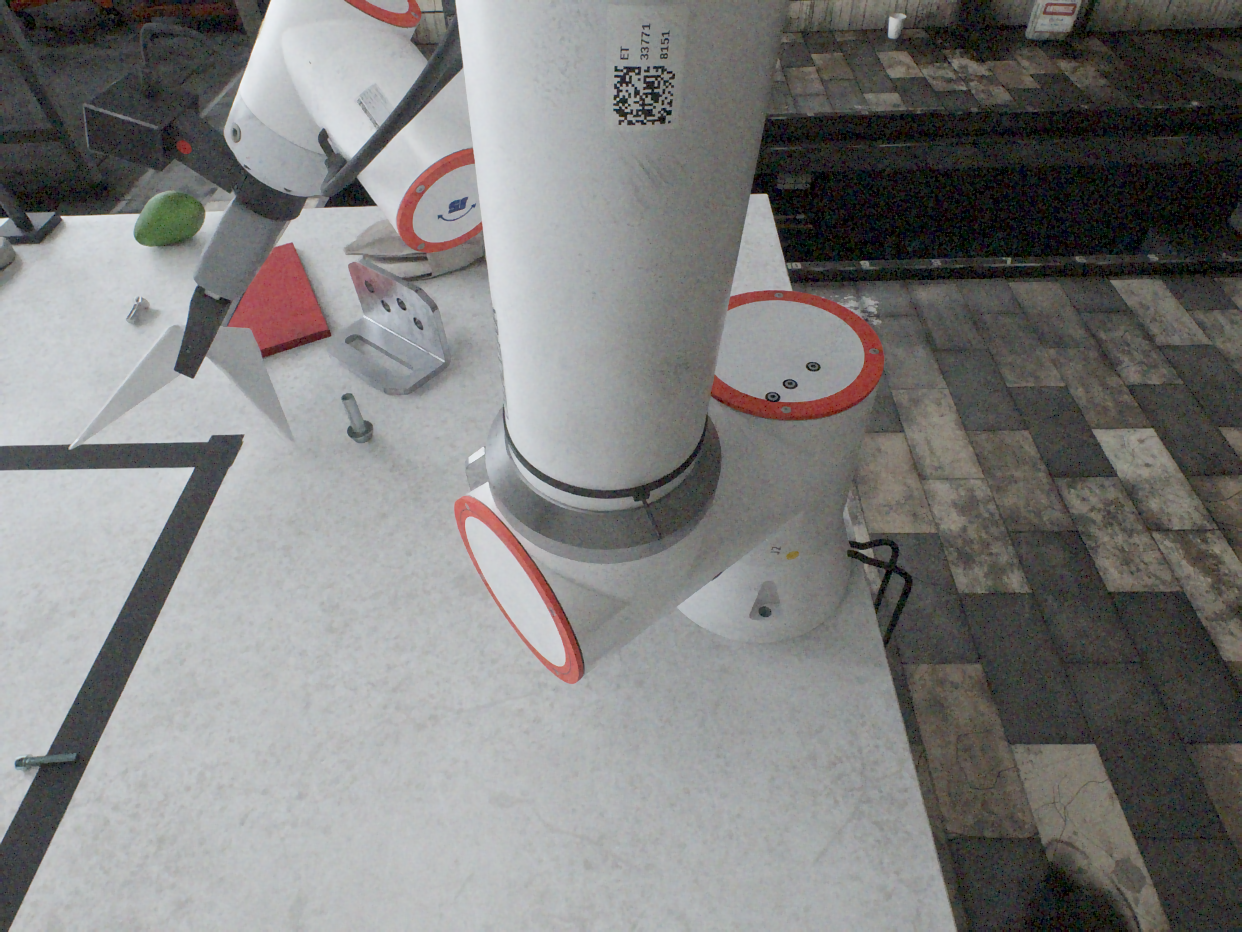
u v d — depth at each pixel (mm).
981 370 1959
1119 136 2902
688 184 213
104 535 644
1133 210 3099
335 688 541
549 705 527
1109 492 1673
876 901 440
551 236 226
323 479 679
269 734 520
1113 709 1341
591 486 321
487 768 499
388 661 554
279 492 670
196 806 489
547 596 359
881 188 3043
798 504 449
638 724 516
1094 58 3315
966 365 1975
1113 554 1562
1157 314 2092
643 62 182
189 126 525
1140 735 1309
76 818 486
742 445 415
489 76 200
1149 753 1287
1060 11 3377
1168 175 2989
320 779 498
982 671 1398
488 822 476
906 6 3556
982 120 2912
